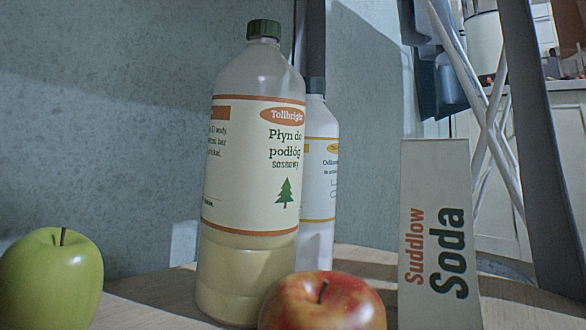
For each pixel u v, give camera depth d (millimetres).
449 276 177
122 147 297
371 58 806
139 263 277
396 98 912
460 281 173
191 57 385
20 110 236
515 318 221
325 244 304
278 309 150
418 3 638
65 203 244
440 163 208
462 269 175
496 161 369
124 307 208
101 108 290
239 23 459
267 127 254
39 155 238
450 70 1055
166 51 360
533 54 341
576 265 260
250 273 212
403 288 188
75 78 278
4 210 208
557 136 1193
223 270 216
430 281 182
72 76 276
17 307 144
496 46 1539
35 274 153
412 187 212
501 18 379
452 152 206
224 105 271
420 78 1129
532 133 315
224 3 444
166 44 362
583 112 1156
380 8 928
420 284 184
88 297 163
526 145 315
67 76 272
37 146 239
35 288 149
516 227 1177
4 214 208
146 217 296
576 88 1172
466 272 173
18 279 150
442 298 175
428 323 174
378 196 718
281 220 233
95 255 180
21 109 236
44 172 238
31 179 229
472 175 381
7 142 222
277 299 156
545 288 267
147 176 309
